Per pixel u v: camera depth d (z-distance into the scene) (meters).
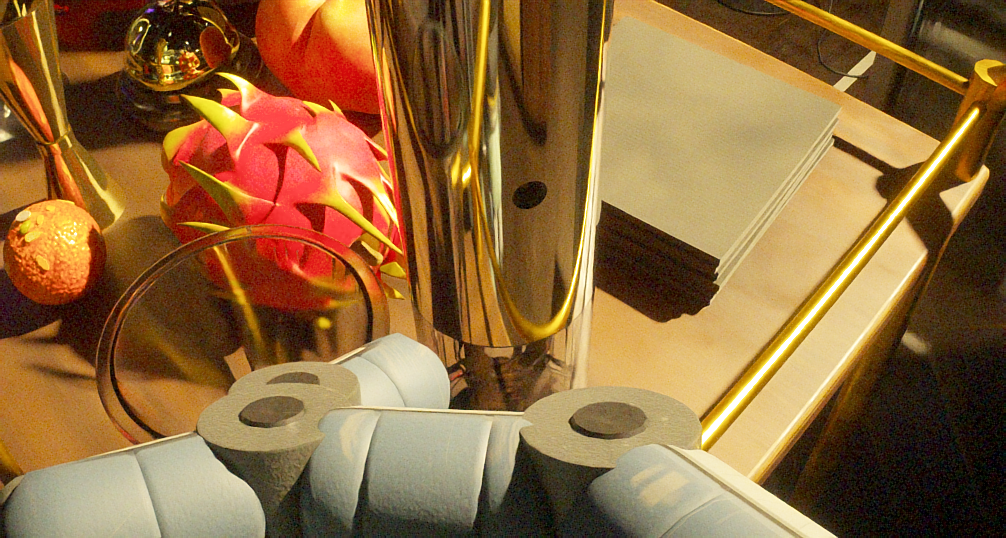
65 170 0.388
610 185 0.386
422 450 0.083
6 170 0.442
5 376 0.353
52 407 0.343
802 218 0.409
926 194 0.419
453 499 0.081
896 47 0.419
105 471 0.079
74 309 0.378
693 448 0.081
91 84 0.490
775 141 0.406
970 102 0.397
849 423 0.593
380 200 0.331
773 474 1.140
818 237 0.401
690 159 0.398
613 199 0.379
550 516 0.081
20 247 0.349
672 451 0.078
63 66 0.504
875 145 0.443
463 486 0.081
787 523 0.066
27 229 0.349
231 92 0.361
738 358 0.357
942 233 0.403
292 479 0.084
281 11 0.408
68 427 0.337
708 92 0.430
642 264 0.387
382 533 0.082
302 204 0.320
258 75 0.470
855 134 0.449
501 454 0.082
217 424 0.087
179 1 0.439
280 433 0.085
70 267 0.356
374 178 0.336
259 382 0.123
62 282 0.357
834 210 0.412
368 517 0.082
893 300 0.377
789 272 0.387
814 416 0.351
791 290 0.380
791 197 0.413
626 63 0.446
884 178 0.427
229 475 0.082
